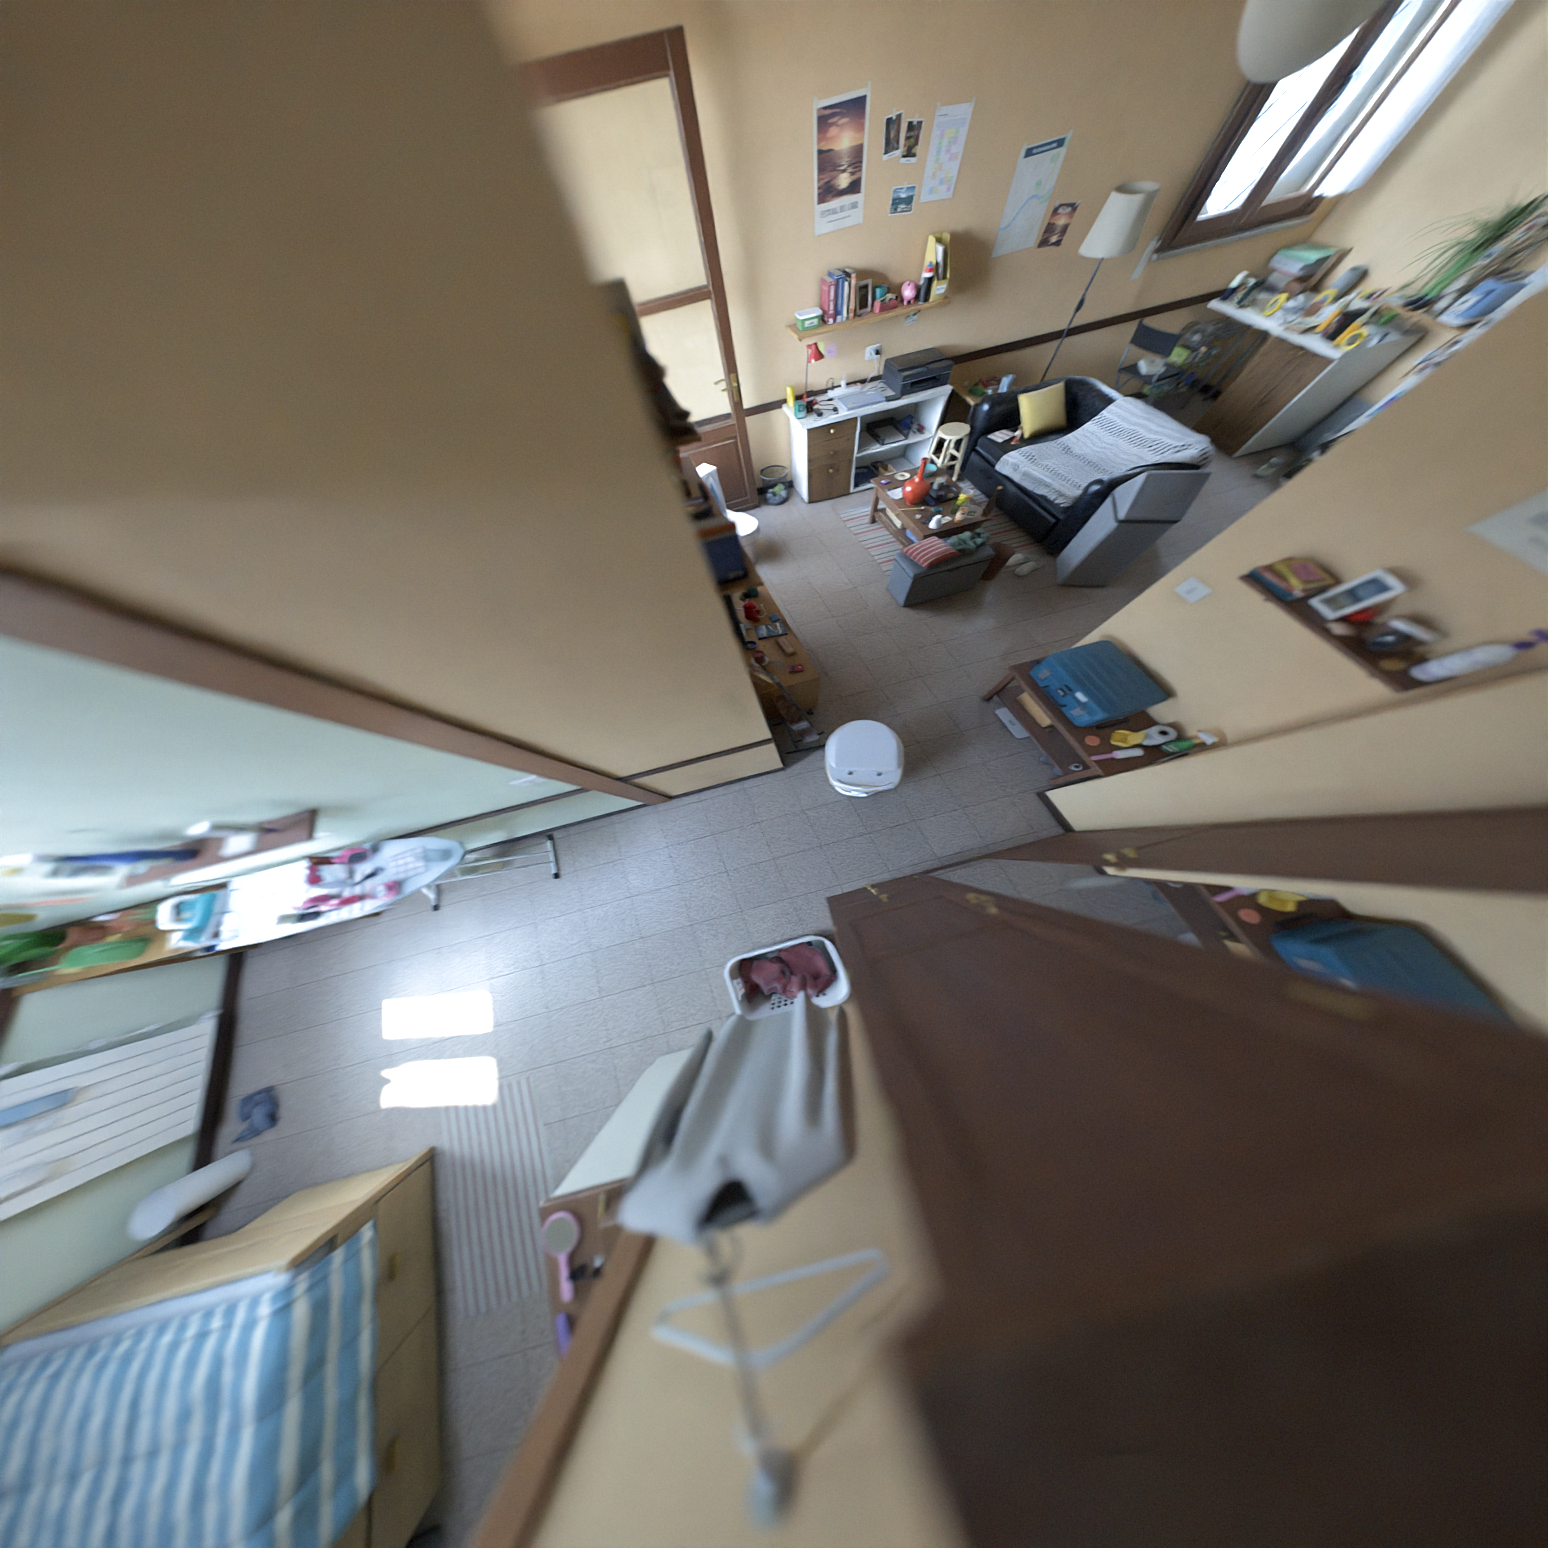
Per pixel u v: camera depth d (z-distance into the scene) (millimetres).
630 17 1539
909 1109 402
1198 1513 171
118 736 729
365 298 323
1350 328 2534
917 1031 555
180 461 389
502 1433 1513
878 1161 895
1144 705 1794
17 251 267
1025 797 2316
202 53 225
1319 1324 188
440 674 794
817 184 2044
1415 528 1063
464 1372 1588
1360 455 1093
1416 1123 265
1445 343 2554
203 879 1660
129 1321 1373
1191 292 2985
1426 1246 195
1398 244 2562
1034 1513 174
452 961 2240
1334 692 1346
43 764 749
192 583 502
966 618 2886
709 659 1005
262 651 630
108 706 656
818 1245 743
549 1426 573
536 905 2325
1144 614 1814
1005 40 1791
